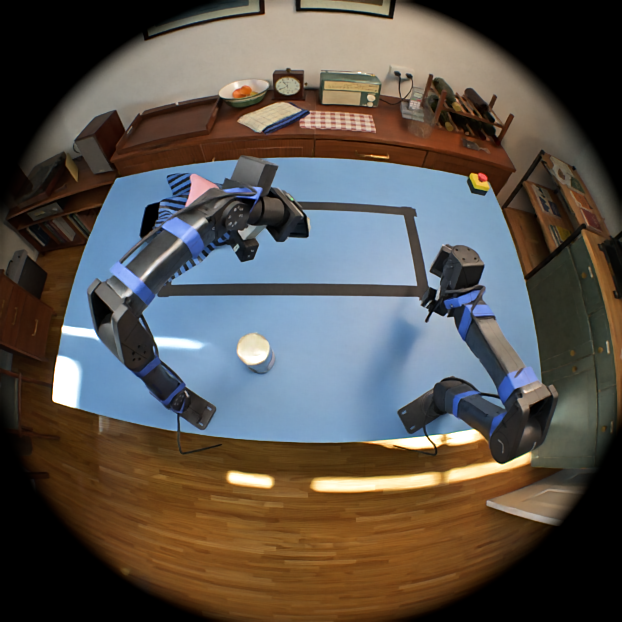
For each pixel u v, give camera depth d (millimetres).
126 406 699
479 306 488
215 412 709
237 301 814
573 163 1309
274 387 736
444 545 1223
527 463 1386
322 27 869
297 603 1077
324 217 917
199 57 986
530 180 1657
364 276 847
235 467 1422
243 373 747
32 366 1534
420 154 1159
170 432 1471
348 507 1351
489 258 885
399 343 780
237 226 470
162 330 780
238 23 814
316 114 1145
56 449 1334
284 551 1240
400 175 1000
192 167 1007
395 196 959
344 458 1455
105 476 1324
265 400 724
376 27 840
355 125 1118
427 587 1093
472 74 990
